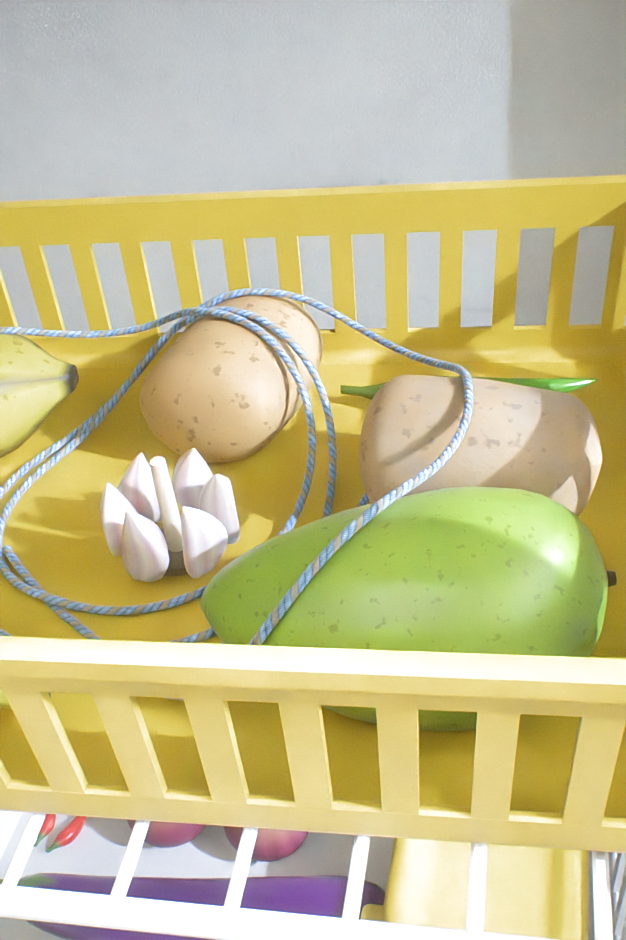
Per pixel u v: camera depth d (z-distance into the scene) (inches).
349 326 17.94
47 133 28.24
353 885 10.69
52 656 9.46
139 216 17.48
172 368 15.39
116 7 25.98
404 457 13.53
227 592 11.75
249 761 11.82
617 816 10.79
